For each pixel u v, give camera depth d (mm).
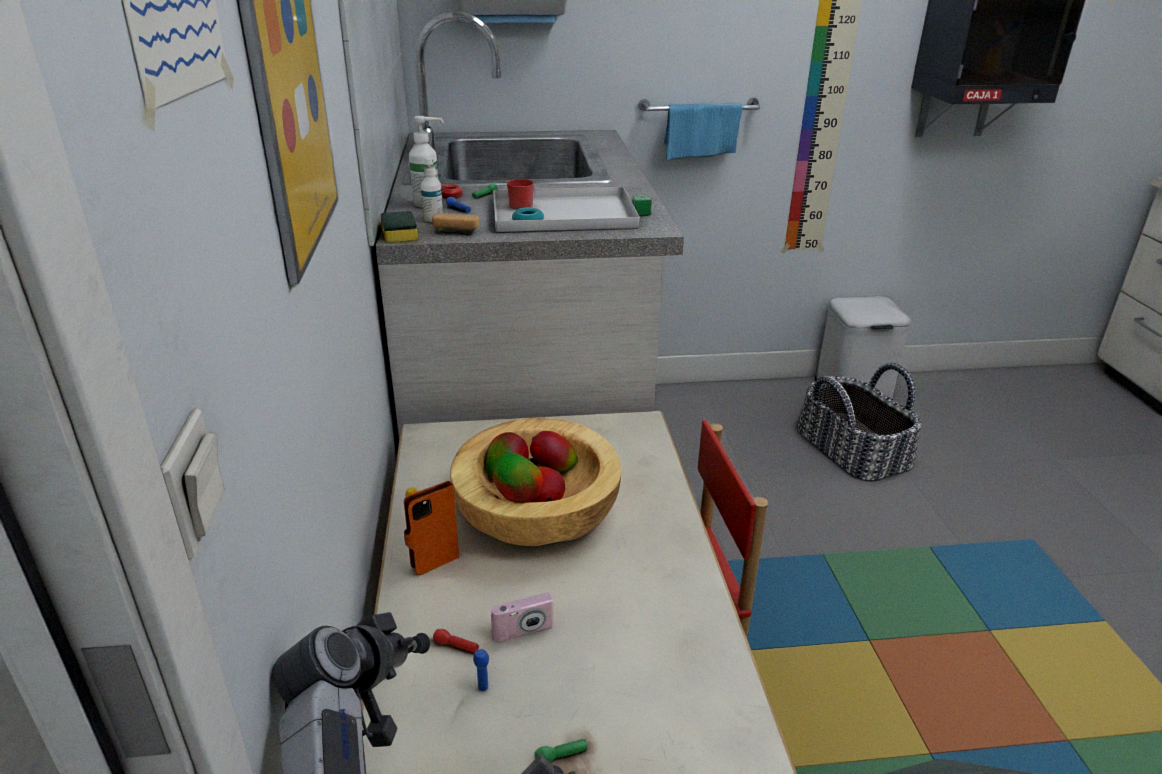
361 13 1578
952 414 2802
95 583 505
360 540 1361
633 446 1680
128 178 549
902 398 2891
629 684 1161
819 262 2804
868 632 1938
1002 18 2216
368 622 925
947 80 2335
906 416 2531
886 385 2798
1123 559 2176
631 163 2154
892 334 2697
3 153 387
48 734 548
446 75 2371
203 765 610
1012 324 3019
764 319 2891
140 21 575
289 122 950
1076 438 2680
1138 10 2501
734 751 1069
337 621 1149
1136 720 1733
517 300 1698
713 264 2763
